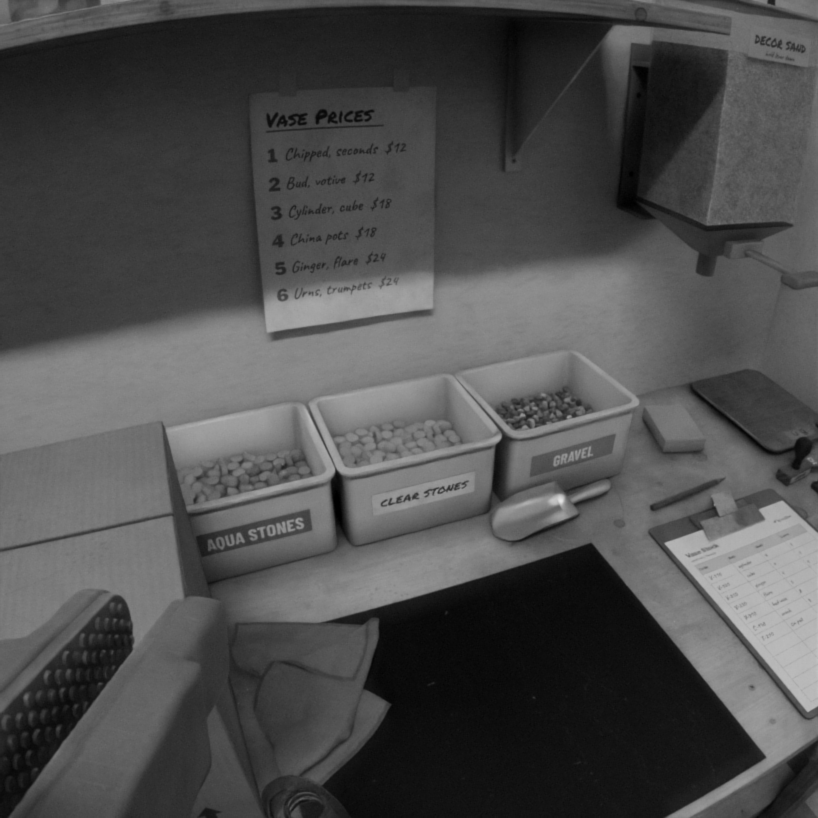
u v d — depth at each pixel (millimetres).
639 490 863
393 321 847
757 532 775
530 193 820
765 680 589
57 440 760
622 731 557
